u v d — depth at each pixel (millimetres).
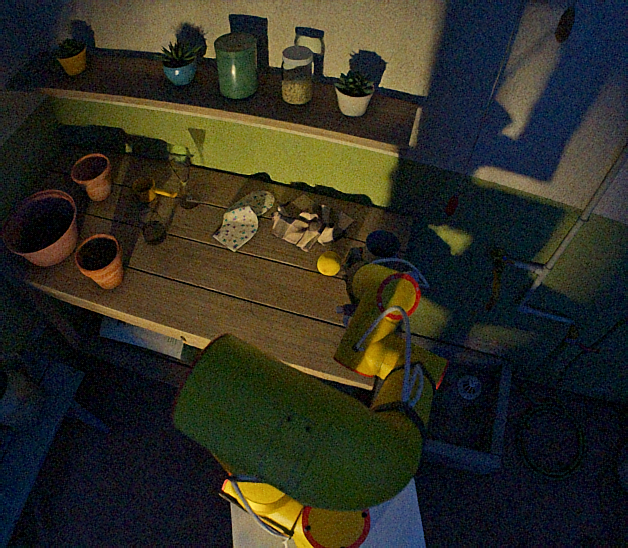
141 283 1235
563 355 1746
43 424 1431
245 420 420
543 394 1967
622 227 1137
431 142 1141
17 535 1599
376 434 424
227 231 1323
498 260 1366
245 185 1422
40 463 1372
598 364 1720
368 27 931
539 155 1058
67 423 1868
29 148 1376
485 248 1397
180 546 1631
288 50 947
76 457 1793
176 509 1706
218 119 1285
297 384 443
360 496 409
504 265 1304
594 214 1140
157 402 1937
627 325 1463
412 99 1054
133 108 1332
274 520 768
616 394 1871
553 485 1750
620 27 731
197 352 1826
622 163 951
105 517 1672
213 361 445
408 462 438
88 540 1618
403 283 790
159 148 1455
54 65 1149
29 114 1325
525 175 1123
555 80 883
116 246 1183
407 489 968
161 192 1338
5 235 1194
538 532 1650
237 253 1290
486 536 1653
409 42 932
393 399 558
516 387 1987
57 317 1629
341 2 898
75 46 1068
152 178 1438
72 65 1080
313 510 754
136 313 1188
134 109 1335
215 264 1270
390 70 1006
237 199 1392
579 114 926
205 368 440
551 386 1982
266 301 1213
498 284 1325
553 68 863
